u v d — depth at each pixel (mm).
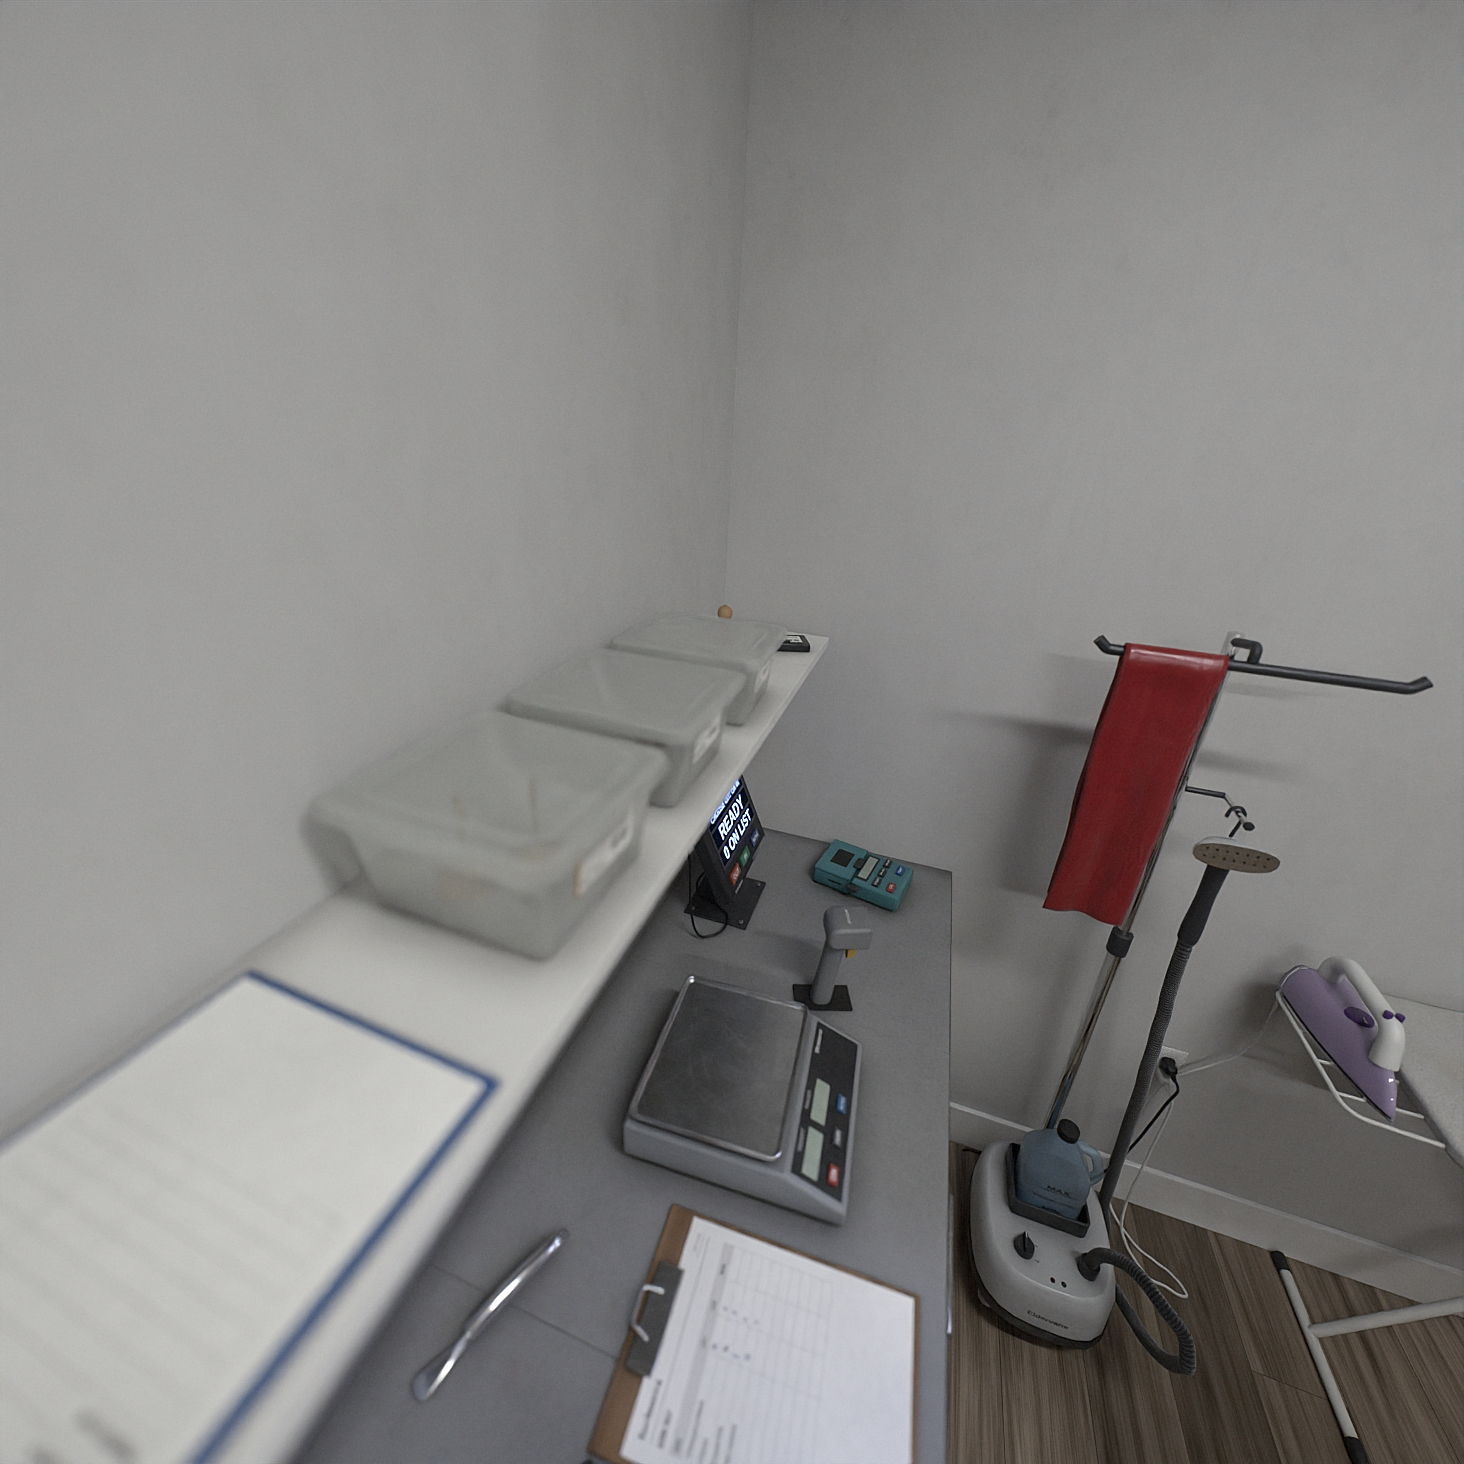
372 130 469
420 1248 333
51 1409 257
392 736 587
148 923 416
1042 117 1000
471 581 652
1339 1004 1173
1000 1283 1367
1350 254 947
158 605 391
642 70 787
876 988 1179
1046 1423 1298
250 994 446
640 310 881
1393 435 1003
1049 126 1001
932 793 1470
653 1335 698
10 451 318
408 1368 670
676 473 1089
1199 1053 1490
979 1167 1568
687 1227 801
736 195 1131
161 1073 389
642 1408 649
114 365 351
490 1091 393
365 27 451
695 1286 745
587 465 821
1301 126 916
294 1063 400
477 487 637
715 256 1089
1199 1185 1614
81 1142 351
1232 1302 1504
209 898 452
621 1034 1058
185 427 388
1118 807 1113
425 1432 629
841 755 1509
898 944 1287
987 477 1203
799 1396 664
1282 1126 1489
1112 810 1117
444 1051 420
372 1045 415
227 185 388
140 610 382
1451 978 1258
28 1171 336
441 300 555
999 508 1216
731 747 860
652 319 918
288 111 413
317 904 540
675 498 1103
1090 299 1061
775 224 1166
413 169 507
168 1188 332
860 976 1203
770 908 1365
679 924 1304
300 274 438
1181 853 1338
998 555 1245
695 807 715
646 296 890
